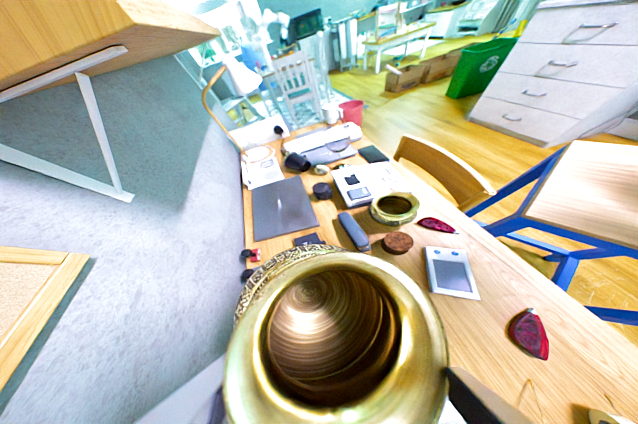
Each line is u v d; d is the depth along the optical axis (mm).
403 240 362
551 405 225
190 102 693
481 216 1058
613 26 810
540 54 1049
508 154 1301
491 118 1451
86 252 209
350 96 2788
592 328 257
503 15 2778
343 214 455
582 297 736
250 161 838
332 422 64
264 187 649
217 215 496
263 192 632
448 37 3491
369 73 3279
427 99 2121
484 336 279
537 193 391
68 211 212
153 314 242
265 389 63
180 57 833
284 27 2213
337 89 3151
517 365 253
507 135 1425
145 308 237
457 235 389
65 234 200
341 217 448
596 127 1130
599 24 839
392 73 2406
